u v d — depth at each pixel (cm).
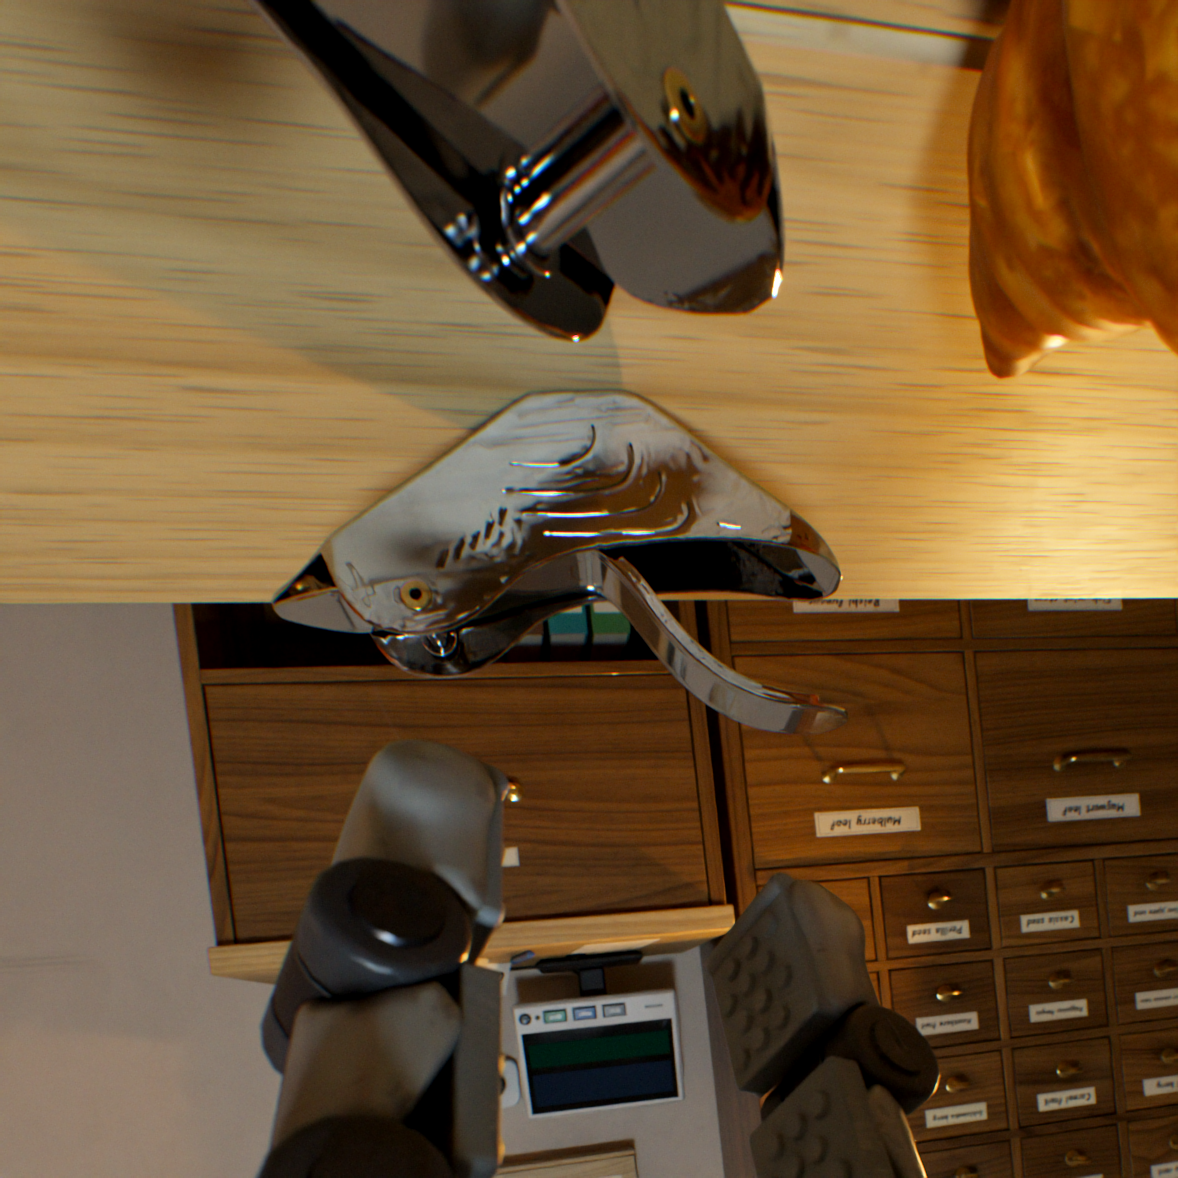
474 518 14.9
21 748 151.3
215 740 118.7
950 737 150.2
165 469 16.0
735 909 144.7
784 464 17.8
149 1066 156.3
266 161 10.6
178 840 156.8
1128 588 25.5
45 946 152.5
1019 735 153.1
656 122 6.9
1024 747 153.3
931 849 149.8
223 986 158.7
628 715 130.7
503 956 137.1
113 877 154.6
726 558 17.3
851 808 146.5
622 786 130.7
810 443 17.2
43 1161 152.9
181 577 19.6
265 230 11.5
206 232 11.5
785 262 12.9
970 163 9.8
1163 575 24.9
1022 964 153.8
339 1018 7.4
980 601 151.1
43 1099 152.7
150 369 13.6
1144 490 20.2
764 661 142.9
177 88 9.7
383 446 16.0
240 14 9.1
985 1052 152.7
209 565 19.2
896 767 144.1
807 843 145.0
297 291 12.5
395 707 123.6
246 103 10.0
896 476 18.6
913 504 19.8
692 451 15.3
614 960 153.2
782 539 15.5
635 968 174.8
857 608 146.2
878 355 15.0
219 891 119.1
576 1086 160.1
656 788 131.8
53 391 13.9
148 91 9.7
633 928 128.9
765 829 143.4
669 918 130.0
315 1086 7.0
